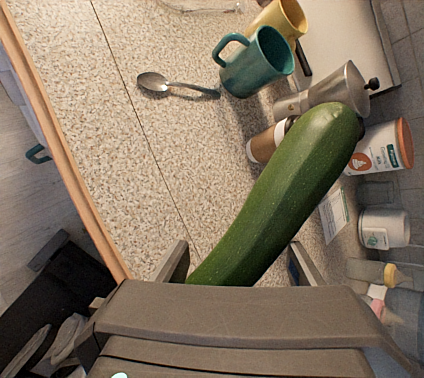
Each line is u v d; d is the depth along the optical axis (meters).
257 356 0.052
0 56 0.340
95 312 0.077
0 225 0.764
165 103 0.278
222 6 0.352
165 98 0.278
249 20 0.390
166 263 0.112
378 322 0.064
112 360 0.051
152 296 0.072
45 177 0.872
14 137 0.810
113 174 0.237
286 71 0.299
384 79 0.395
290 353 0.052
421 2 0.380
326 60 0.396
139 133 0.257
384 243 0.510
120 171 0.241
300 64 0.411
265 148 0.303
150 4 0.272
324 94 0.306
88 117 0.224
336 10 0.364
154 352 0.054
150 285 0.078
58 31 0.207
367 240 0.537
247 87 0.313
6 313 0.640
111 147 0.237
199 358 0.052
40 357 0.555
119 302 0.069
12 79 0.262
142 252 0.248
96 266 0.816
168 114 0.279
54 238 0.741
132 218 0.245
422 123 0.462
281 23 0.308
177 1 0.298
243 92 0.327
